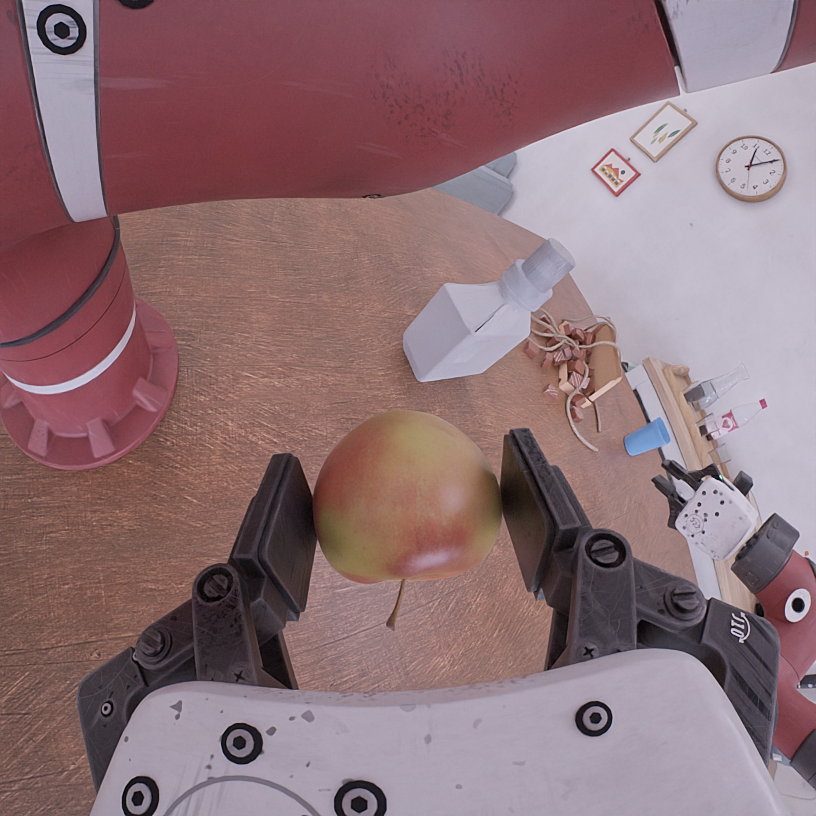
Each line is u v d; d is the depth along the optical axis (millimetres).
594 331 761
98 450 233
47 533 188
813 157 546
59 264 118
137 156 53
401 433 93
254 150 73
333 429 382
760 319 861
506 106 82
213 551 266
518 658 357
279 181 95
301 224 507
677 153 1014
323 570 308
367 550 82
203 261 386
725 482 358
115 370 222
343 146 87
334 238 529
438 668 310
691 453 815
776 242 753
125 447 252
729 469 988
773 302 806
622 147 1239
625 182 1264
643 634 55
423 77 70
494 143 103
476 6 51
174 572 239
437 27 56
